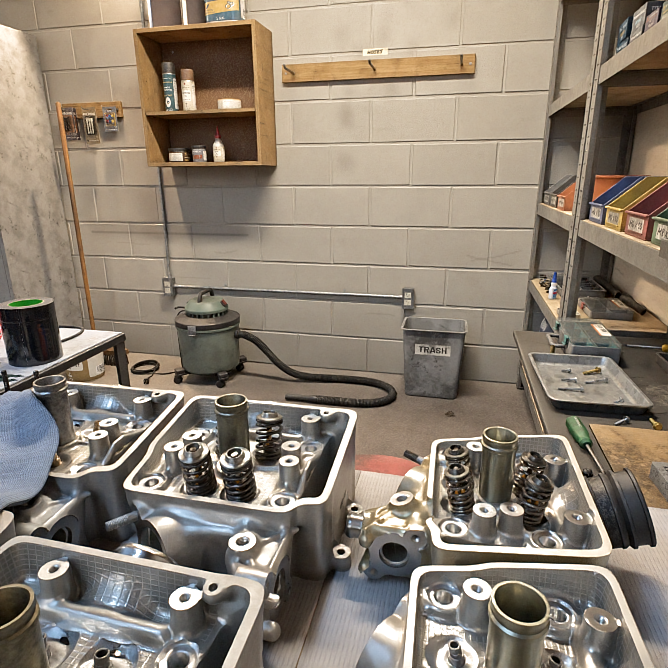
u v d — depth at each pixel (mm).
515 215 2440
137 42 2404
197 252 2893
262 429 485
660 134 1895
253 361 3017
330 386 2674
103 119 2790
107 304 3141
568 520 369
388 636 300
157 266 2979
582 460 910
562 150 2313
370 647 297
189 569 301
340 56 2415
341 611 382
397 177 2517
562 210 1885
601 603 310
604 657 282
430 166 2465
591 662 278
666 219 934
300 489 417
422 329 2635
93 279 3111
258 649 279
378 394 2573
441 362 2451
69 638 294
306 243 2726
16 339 1123
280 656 347
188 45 2558
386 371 2836
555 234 2424
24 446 453
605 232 1254
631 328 1674
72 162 2911
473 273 2567
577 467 424
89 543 455
